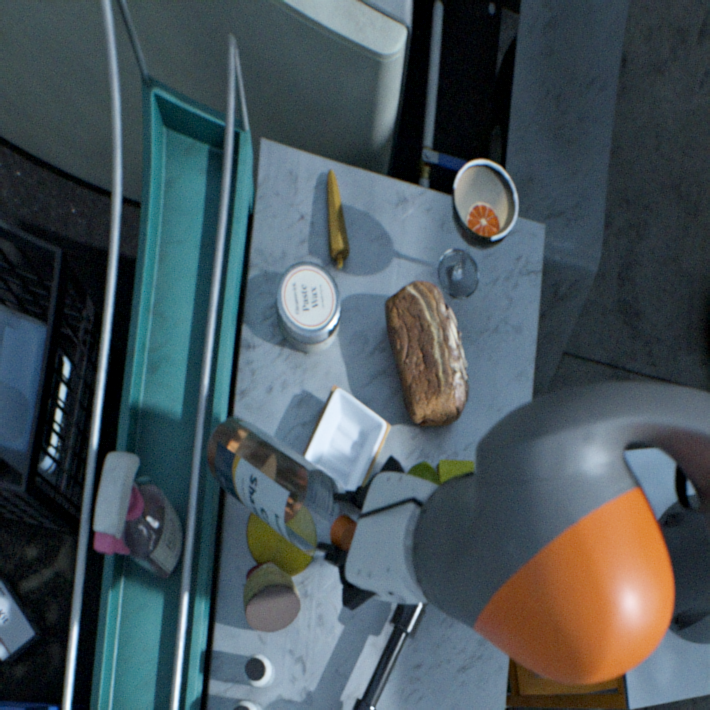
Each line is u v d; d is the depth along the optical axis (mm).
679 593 1063
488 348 966
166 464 830
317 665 906
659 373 2034
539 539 375
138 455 822
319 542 650
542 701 1505
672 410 367
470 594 433
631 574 375
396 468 597
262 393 892
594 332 1984
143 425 824
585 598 372
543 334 1397
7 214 1165
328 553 646
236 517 883
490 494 395
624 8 1272
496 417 968
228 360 825
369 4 871
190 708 798
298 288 859
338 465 889
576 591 372
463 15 1355
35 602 1167
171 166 833
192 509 706
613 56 1268
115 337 1200
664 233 2043
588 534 368
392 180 934
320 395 910
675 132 2051
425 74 1336
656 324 2033
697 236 2069
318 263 910
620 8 1270
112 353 1166
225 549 880
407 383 873
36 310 1103
